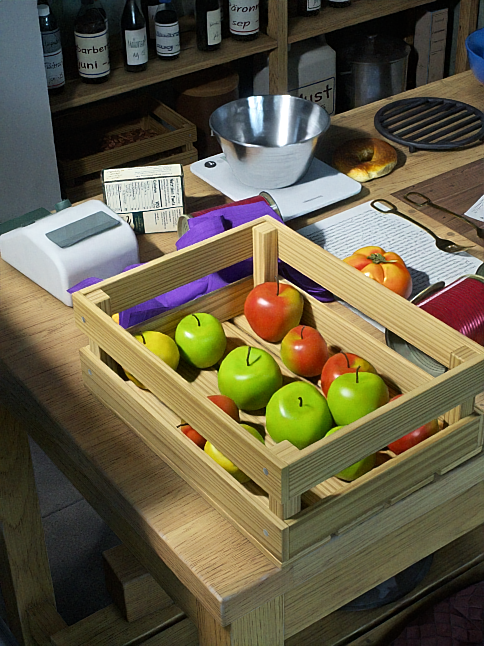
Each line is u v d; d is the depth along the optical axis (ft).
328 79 11.272
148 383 3.842
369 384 3.872
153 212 5.190
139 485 3.894
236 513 3.661
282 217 5.240
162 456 3.970
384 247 5.114
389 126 6.127
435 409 3.678
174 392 3.704
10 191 8.782
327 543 3.662
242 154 5.297
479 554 6.349
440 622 5.843
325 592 3.969
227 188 5.479
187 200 5.514
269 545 3.554
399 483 3.745
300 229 5.260
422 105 6.334
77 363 4.467
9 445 5.585
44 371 4.430
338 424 3.918
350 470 3.756
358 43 11.664
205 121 10.705
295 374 4.318
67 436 4.134
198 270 4.391
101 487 4.019
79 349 4.232
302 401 3.916
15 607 6.184
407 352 4.401
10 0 8.066
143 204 5.161
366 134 6.054
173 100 11.354
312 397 3.915
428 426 3.827
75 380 4.379
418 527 4.131
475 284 4.349
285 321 4.389
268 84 11.079
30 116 8.584
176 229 5.258
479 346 3.777
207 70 10.911
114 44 10.357
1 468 5.623
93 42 9.386
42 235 4.753
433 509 4.134
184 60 10.013
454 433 3.816
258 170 5.349
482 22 11.755
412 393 3.584
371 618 5.999
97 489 4.378
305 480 3.413
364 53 11.510
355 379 3.933
